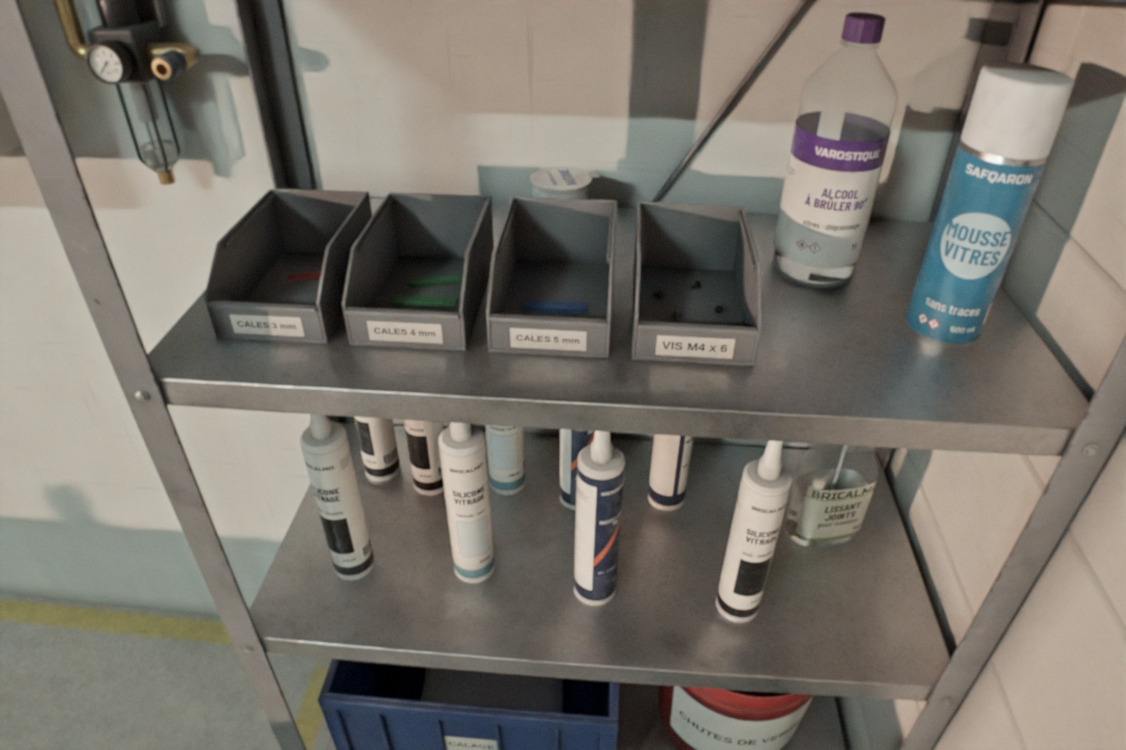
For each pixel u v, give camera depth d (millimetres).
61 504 1346
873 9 767
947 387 628
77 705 1345
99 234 544
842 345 677
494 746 1038
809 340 683
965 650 754
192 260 1014
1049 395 620
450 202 757
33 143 505
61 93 887
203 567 771
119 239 1003
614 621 873
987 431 593
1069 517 634
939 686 795
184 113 892
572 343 650
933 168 860
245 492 1283
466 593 903
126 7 772
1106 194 624
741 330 625
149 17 810
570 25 802
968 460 853
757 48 800
